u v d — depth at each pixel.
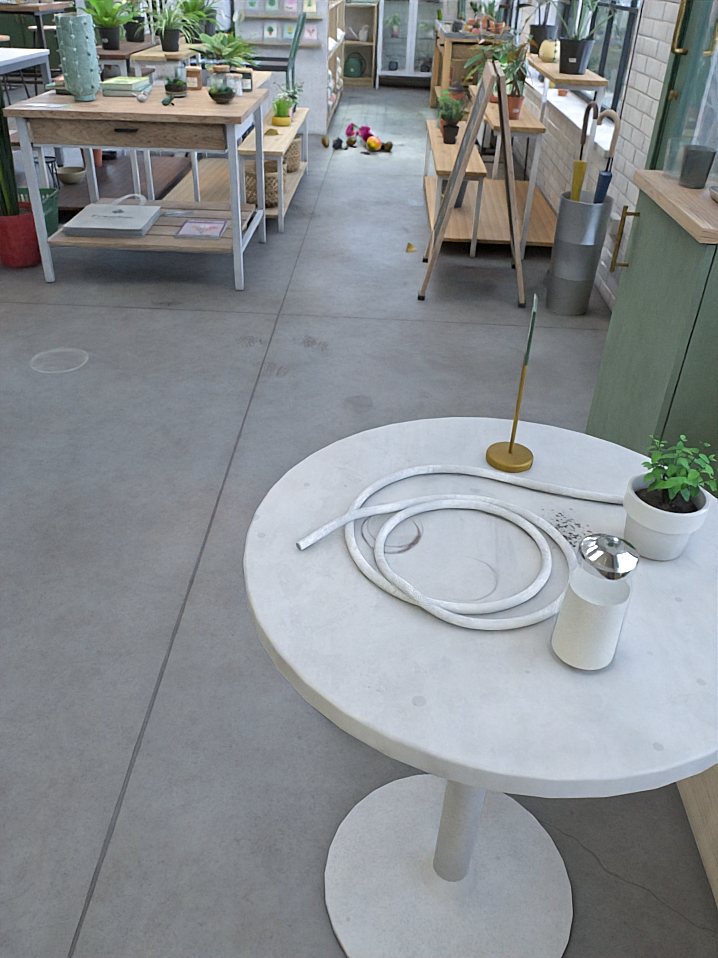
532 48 4.625
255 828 1.390
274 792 1.452
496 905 1.263
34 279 3.660
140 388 2.776
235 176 3.322
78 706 1.602
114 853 1.341
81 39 3.222
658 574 0.869
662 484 0.840
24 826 1.376
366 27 9.513
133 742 1.534
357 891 1.283
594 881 1.327
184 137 3.258
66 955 1.199
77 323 3.242
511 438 1.037
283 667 0.758
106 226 3.572
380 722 0.688
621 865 1.352
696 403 1.693
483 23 7.250
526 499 0.983
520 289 3.498
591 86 3.653
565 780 0.648
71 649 1.732
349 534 0.893
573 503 0.978
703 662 0.759
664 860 1.361
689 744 0.678
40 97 3.442
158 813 1.408
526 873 1.315
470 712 0.700
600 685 0.731
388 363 3.012
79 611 1.833
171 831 1.380
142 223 3.632
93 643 1.750
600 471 1.043
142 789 1.448
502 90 3.058
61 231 3.648
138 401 2.696
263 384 2.831
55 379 2.815
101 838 1.364
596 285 3.804
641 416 1.830
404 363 3.016
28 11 7.310
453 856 1.218
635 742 0.678
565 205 3.264
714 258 1.514
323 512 0.946
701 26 2.676
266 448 2.466
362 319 3.370
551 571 0.867
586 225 3.252
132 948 1.212
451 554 0.887
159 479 2.302
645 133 3.175
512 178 3.238
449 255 4.147
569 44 3.701
